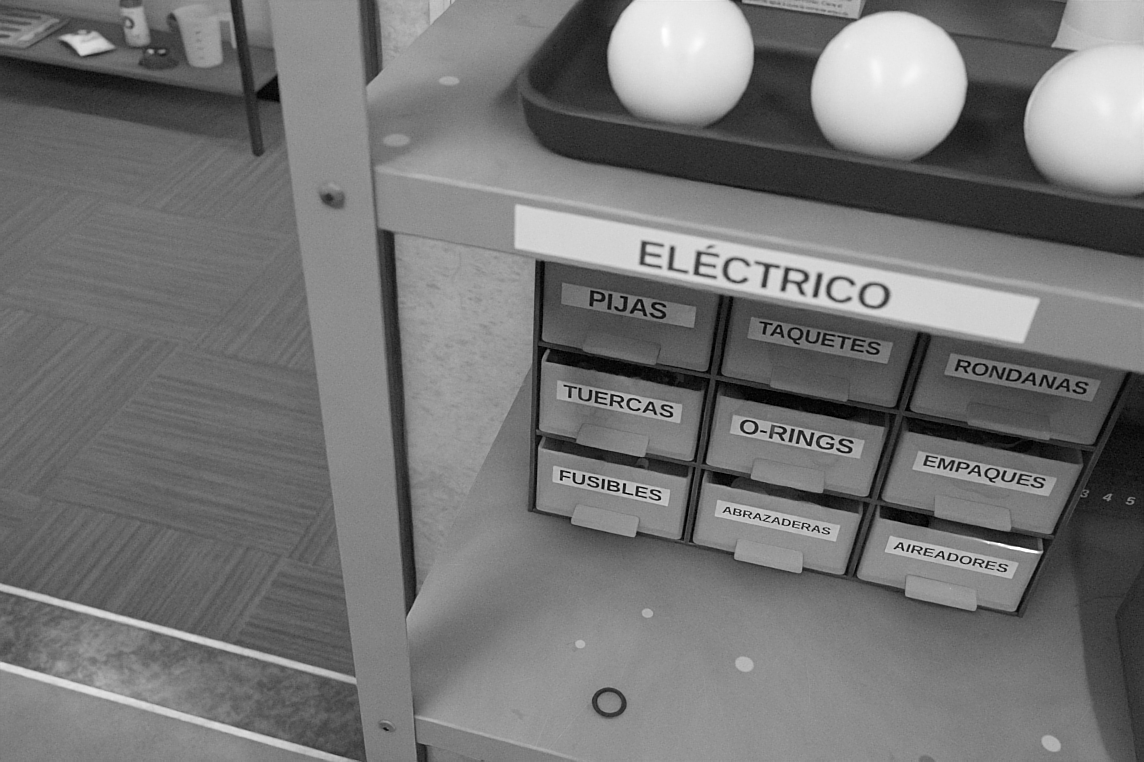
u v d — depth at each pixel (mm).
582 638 729
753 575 780
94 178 2979
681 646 728
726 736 676
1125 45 410
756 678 711
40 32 3239
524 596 754
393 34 901
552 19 572
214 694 1737
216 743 1670
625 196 430
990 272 400
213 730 1687
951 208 417
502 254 1006
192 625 1839
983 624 756
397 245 1031
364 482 553
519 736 669
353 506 566
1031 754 677
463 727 672
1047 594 780
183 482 2099
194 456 2156
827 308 423
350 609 622
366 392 513
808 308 425
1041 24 604
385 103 484
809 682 711
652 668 713
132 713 1703
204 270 2662
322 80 418
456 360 1100
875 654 731
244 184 2996
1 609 1844
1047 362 714
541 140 453
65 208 2851
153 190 2946
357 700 1742
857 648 734
